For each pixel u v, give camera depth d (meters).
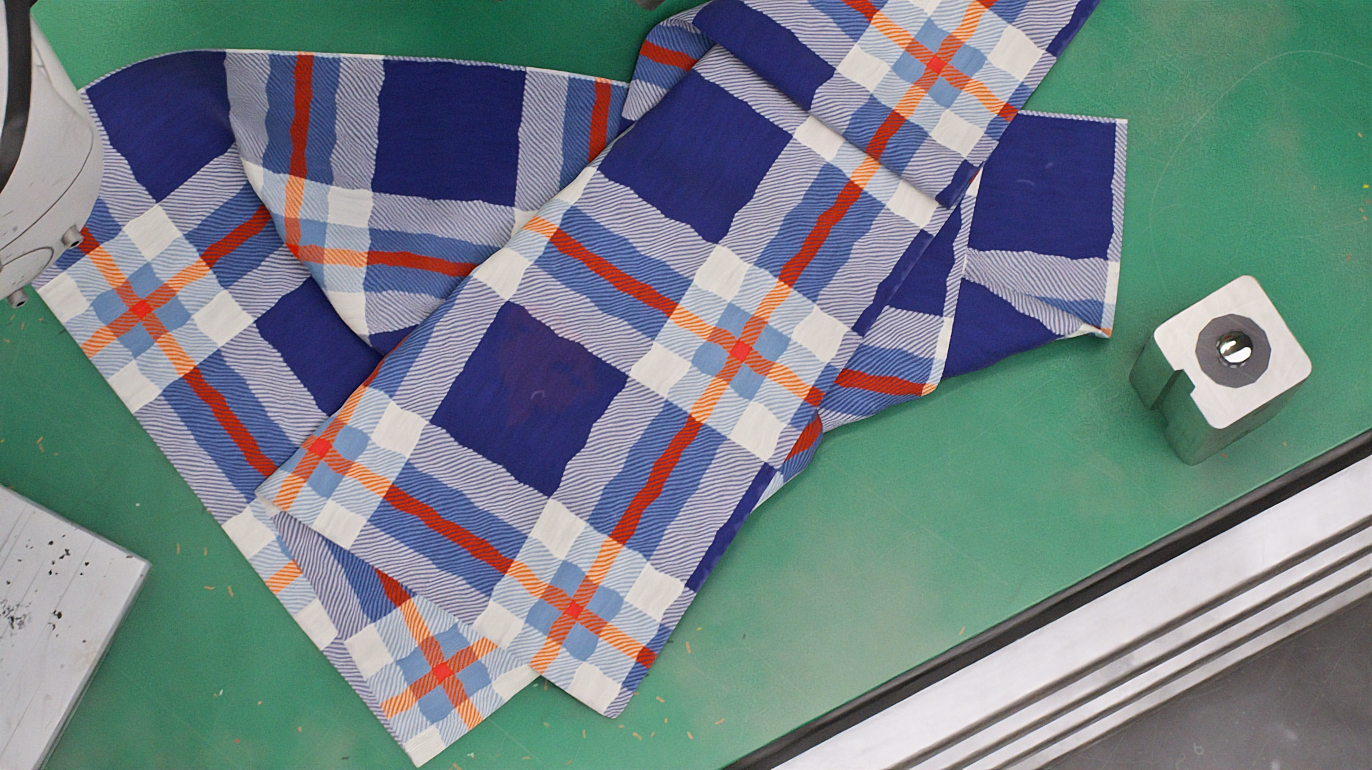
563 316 0.981
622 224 0.987
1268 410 0.960
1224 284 0.999
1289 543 1.059
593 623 0.966
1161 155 1.008
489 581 0.974
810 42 1.000
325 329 0.993
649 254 0.986
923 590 0.978
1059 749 1.475
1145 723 1.794
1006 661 1.050
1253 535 1.060
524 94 1.010
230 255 0.998
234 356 0.991
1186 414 0.953
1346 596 1.491
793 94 0.995
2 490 0.974
